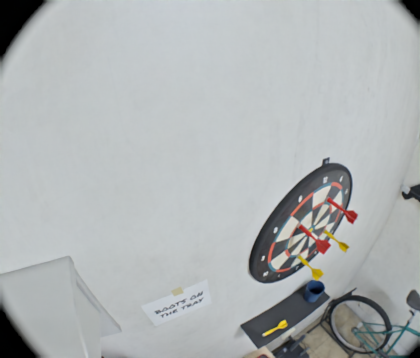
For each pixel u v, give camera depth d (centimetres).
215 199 35.4
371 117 50.7
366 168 62.7
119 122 22.8
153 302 40.3
